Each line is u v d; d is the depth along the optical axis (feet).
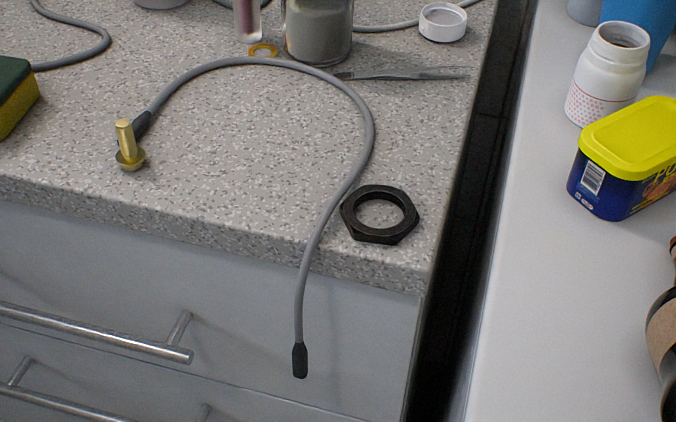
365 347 1.803
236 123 1.803
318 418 2.128
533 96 1.972
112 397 2.415
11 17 2.111
